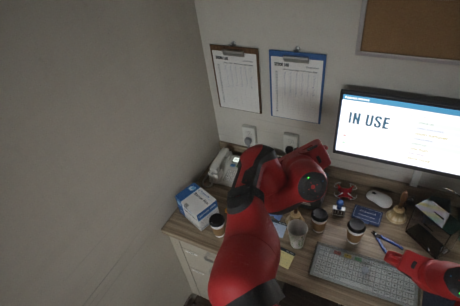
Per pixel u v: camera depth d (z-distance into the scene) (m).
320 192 0.731
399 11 0.995
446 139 1.106
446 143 1.116
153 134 1.260
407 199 1.377
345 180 1.541
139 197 1.270
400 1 0.977
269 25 1.231
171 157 1.404
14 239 0.843
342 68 1.211
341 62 1.198
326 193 1.495
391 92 1.187
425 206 1.185
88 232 1.074
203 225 1.408
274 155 0.766
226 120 1.665
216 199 1.545
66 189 0.958
